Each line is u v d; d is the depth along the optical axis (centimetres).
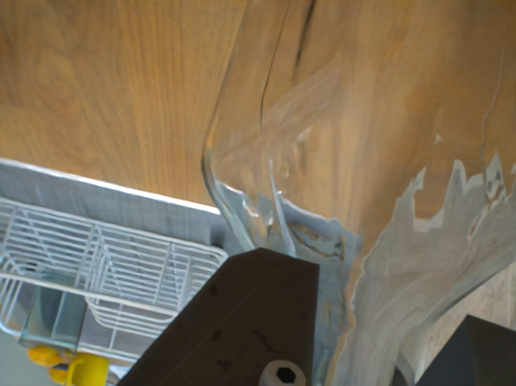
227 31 51.0
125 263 99.2
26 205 85.9
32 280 83.6
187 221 86.1
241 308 12.4
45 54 58.4
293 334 12.4
